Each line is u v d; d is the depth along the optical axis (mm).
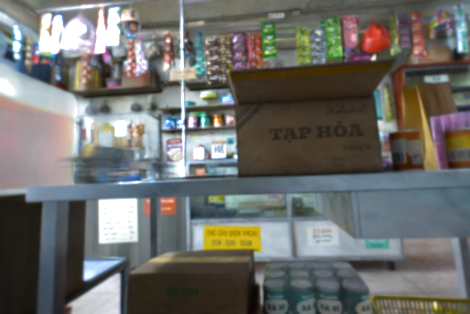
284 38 3138
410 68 2949
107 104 3512
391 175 435
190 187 464
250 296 650
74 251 715
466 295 818
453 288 1427
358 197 483
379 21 3059
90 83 3315
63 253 511
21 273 563
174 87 3455
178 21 3105
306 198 3126
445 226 464
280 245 1757
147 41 3298
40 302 481
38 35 3031
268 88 445
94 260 966
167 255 775
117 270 876
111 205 1890
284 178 451
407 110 801
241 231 1791
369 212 478
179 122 3251
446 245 2233
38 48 2950
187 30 3203
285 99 482
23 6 2726
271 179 452
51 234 496
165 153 3353
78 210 739
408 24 3023
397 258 1673
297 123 477
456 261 853
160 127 3394
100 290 1581
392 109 3153
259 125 483
